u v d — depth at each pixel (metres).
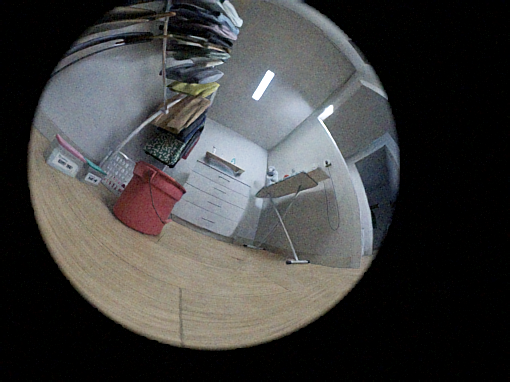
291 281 0.197
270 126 1.942
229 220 1.068
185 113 0.937
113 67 0.321
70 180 0.170
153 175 0.346
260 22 0.553
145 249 0.197
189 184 1.151
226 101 1.890
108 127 0.551
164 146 1.124
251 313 0.069
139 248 0.185
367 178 1.174
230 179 1.317
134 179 0.346
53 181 0.084
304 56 0.687
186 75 0.723
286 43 0.668
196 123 1.143
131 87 0.556
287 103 1.404
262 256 0.641
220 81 1.575
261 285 0.182
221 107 2.051
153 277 0.113
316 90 0.963
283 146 1.929
